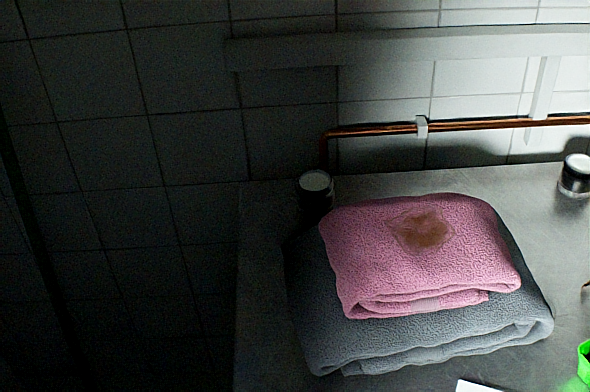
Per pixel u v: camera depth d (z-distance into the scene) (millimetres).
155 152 1020
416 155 1049
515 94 973
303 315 752
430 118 998
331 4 857
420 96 968
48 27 854
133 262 1197
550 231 878
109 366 1447
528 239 868
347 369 717
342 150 1034
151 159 1027
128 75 917
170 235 1151
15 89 920
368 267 692
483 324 700
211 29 874
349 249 723
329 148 1030
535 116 969
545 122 973
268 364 736
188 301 1286
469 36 859
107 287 1245
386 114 989
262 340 762
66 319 1115
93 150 1008
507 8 872
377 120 996
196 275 1231
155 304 1289
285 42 861
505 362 719
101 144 1001
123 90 934
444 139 1028
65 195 1072
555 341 736
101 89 930
